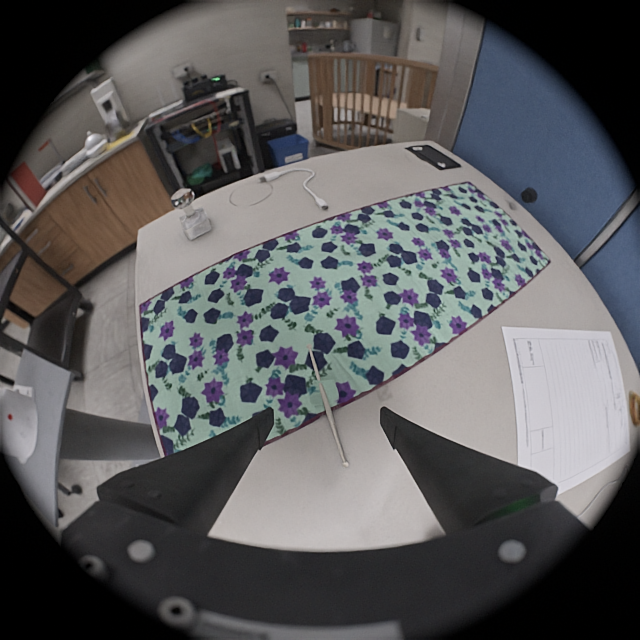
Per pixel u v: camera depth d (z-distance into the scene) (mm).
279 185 354
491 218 311
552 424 169
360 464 177
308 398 204
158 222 337
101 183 849
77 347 1040
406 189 341
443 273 261
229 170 1305
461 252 275
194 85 859
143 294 267
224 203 341
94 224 998
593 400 169
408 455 101
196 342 232
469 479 60
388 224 299
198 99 889
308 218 310
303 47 2187
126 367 982
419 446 95
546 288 249
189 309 251
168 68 787
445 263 267
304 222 306
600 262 230
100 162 756
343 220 304
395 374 211
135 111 915
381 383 208
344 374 213
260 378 214
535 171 284
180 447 183
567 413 170
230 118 1308
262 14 691
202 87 895
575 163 196
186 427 193
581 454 143
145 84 795
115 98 602
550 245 290
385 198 328
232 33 758
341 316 240
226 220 319
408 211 312
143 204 1126
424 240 285
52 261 931
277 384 211
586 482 124
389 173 365
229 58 925
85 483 675
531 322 227
